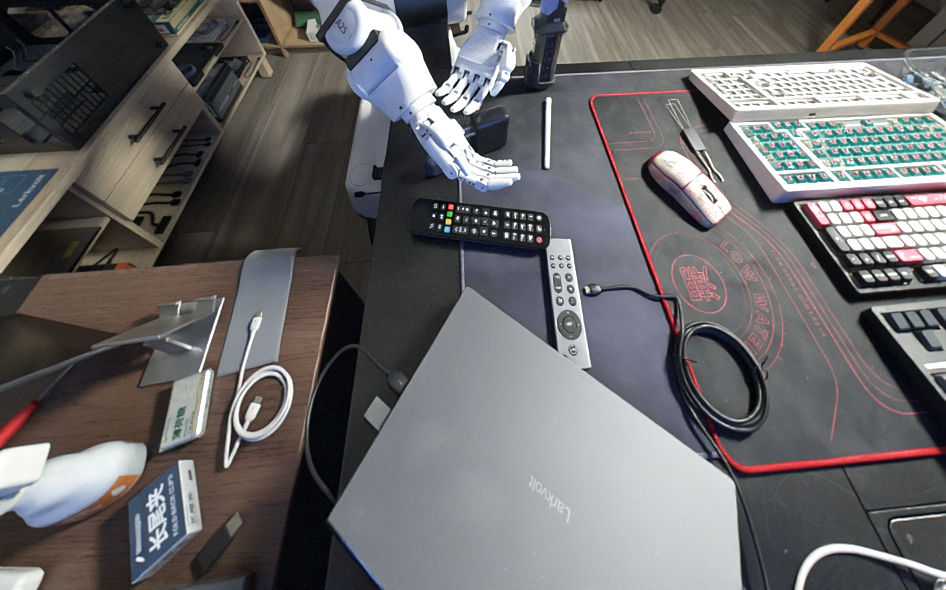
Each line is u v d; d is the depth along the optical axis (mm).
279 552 365
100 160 902
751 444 388
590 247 535
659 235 544
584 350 440
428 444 340
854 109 661
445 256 529
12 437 423
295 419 434
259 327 498
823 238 527
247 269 546
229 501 389
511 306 482
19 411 439
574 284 491
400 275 511
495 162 531
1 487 285
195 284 537
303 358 475
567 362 415
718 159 637
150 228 1121
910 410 407
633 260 522
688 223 557
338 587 328
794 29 2059
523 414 370
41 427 429
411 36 805
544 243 522
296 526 416
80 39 871
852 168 582
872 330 460
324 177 1399
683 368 425
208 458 411
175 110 1143
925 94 681
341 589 327
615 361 441
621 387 424
